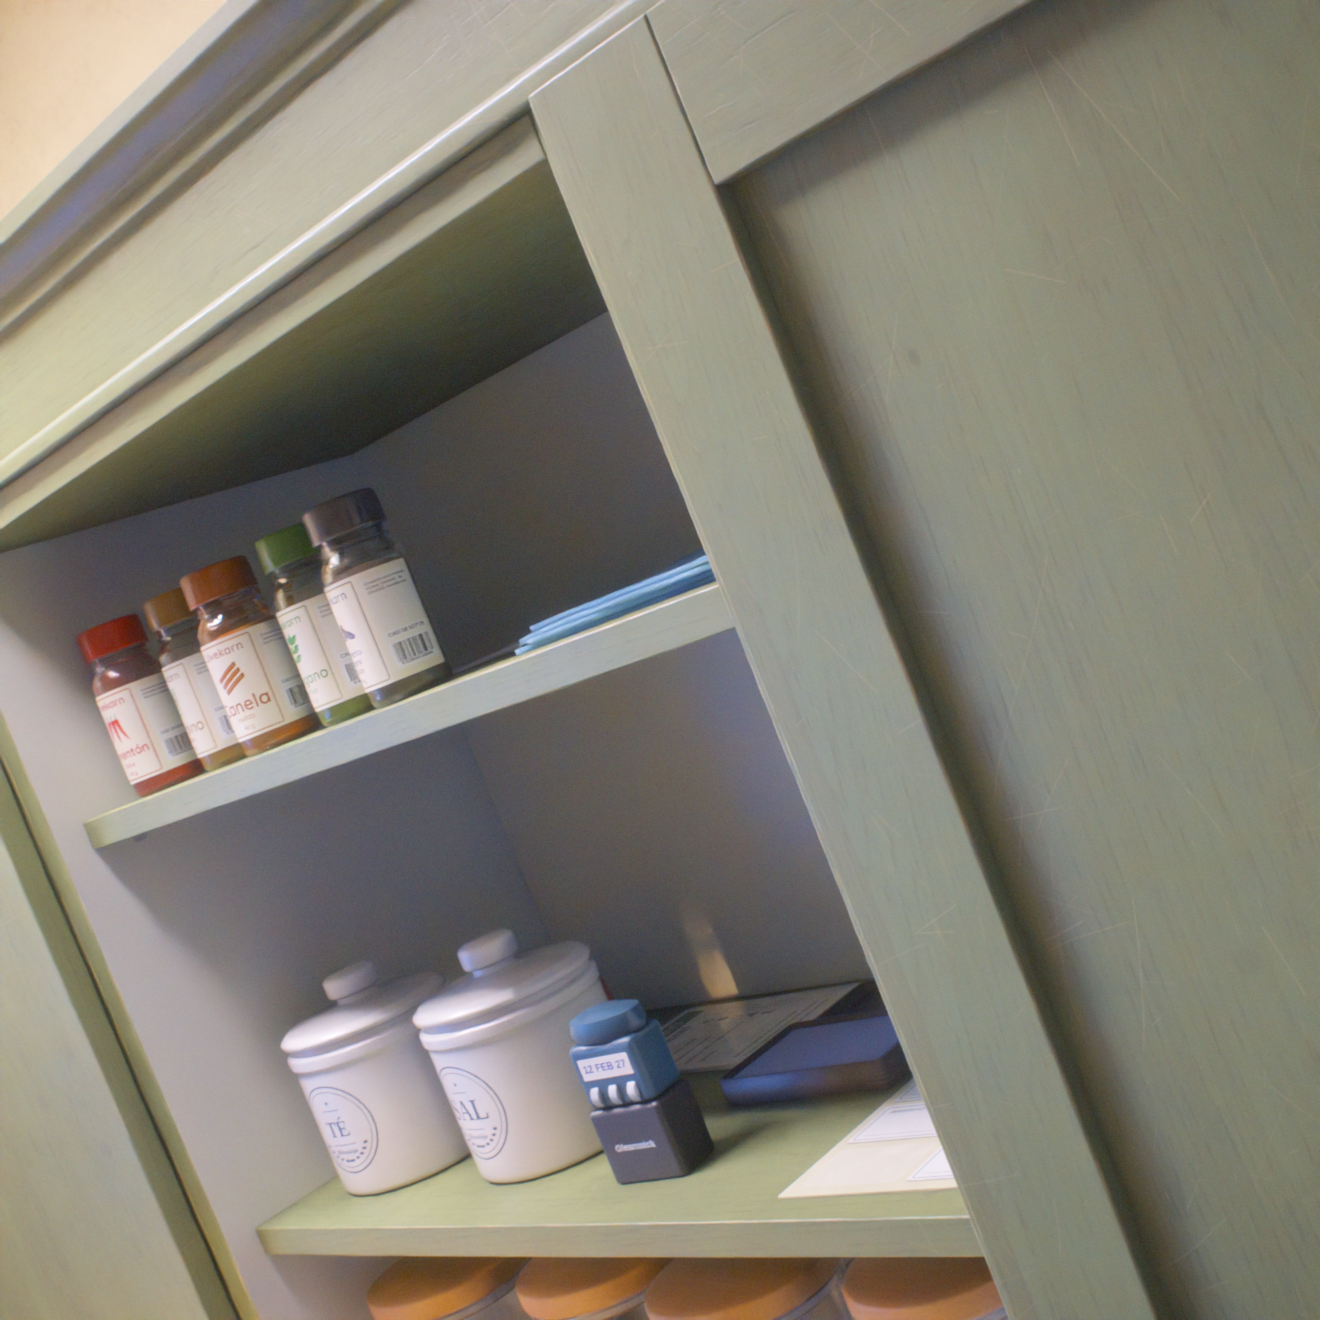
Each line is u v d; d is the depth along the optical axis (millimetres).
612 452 1103
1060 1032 600
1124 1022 583
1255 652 515
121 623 1048
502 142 660
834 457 589
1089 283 514
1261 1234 572
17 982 1092
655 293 609
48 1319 1244
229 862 1123
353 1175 1047
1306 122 461
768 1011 1098
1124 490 527
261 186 752
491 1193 963
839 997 1067
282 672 961
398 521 1253
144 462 954
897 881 617
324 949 1155
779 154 569
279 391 905
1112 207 503
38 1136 1160
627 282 615
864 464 584
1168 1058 576
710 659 1102
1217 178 481
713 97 570
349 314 786
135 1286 1133
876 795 612
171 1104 1059
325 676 919
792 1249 768
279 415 977
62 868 1052
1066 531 543
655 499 1092
